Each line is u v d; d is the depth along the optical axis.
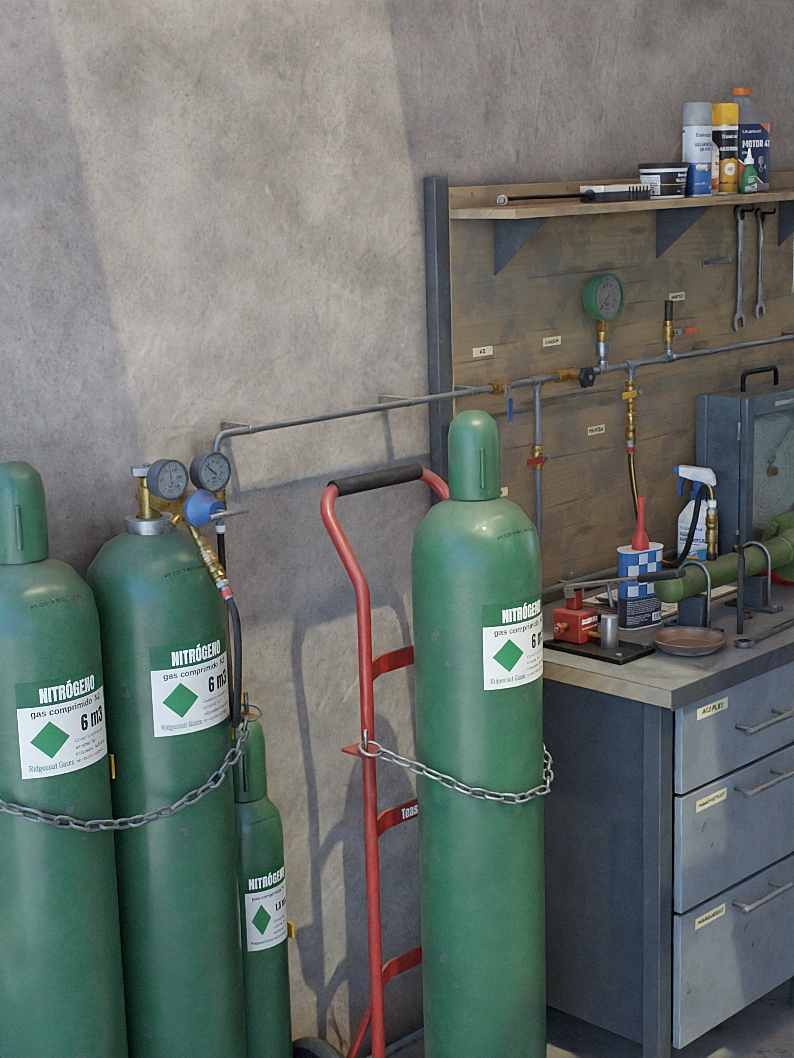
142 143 2.858
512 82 3.487
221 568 2.700
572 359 3.689
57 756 2.602
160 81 2.868
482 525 2.907
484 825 2.992
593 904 3.396
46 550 2.626
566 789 3.395
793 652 3.390
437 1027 3.120
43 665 2.567
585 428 3.751
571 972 3.471
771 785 3.339
